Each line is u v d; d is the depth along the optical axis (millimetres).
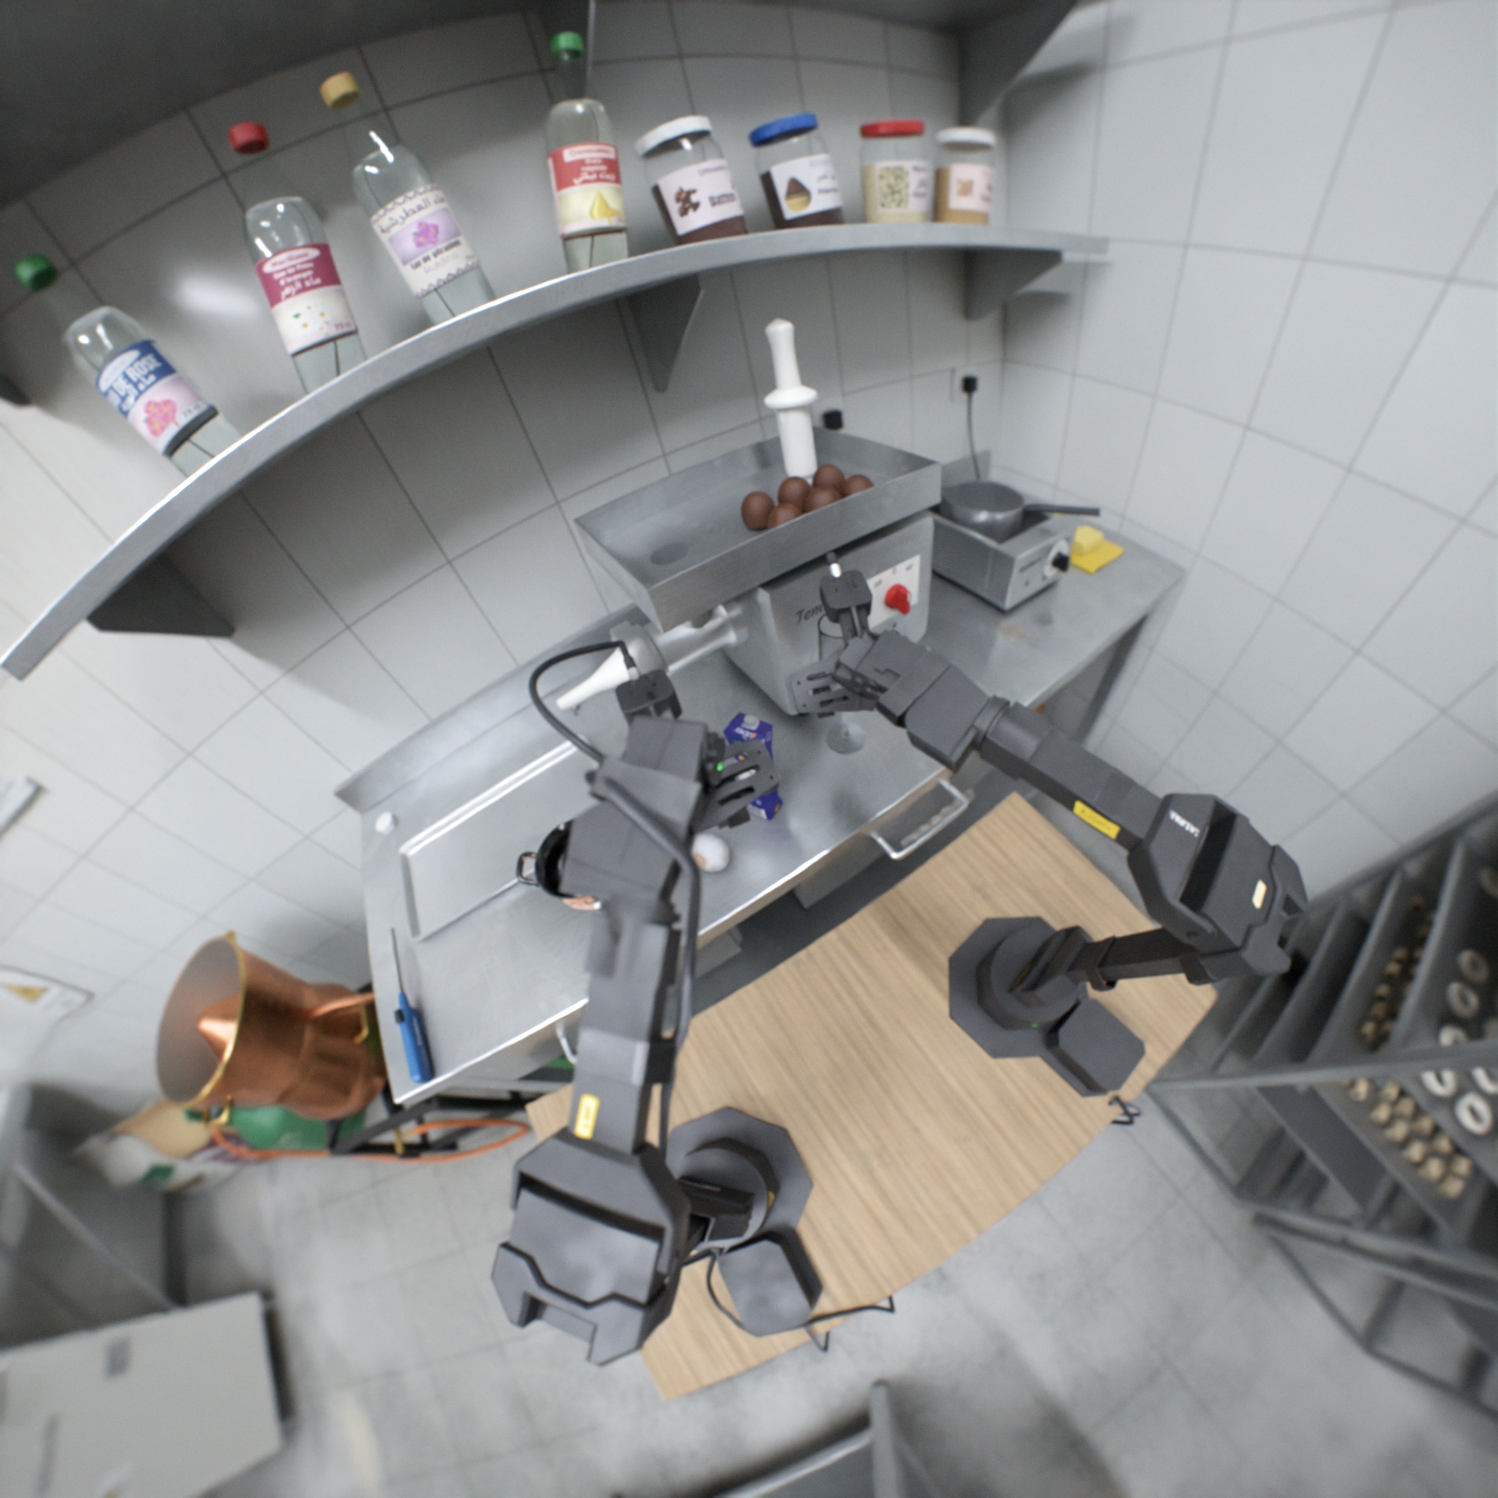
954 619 812
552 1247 187
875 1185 474
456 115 273
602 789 266
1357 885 640
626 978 241
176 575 424
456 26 203
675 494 646
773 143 384
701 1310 406
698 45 297
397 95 232
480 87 260
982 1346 629
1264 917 204
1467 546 307
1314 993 602
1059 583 820
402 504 580
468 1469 531
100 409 267
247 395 369
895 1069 560
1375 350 299
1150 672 1047
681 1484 514
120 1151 743
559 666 891
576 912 627
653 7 249
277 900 850
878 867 1269
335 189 273
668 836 254
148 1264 732
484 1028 546
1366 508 423
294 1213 1002
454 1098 890
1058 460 957
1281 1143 654
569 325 529
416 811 809
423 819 792
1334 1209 517
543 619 833
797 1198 477
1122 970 345
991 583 776
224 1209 994
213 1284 809
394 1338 760
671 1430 606
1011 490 787
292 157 228
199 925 751
